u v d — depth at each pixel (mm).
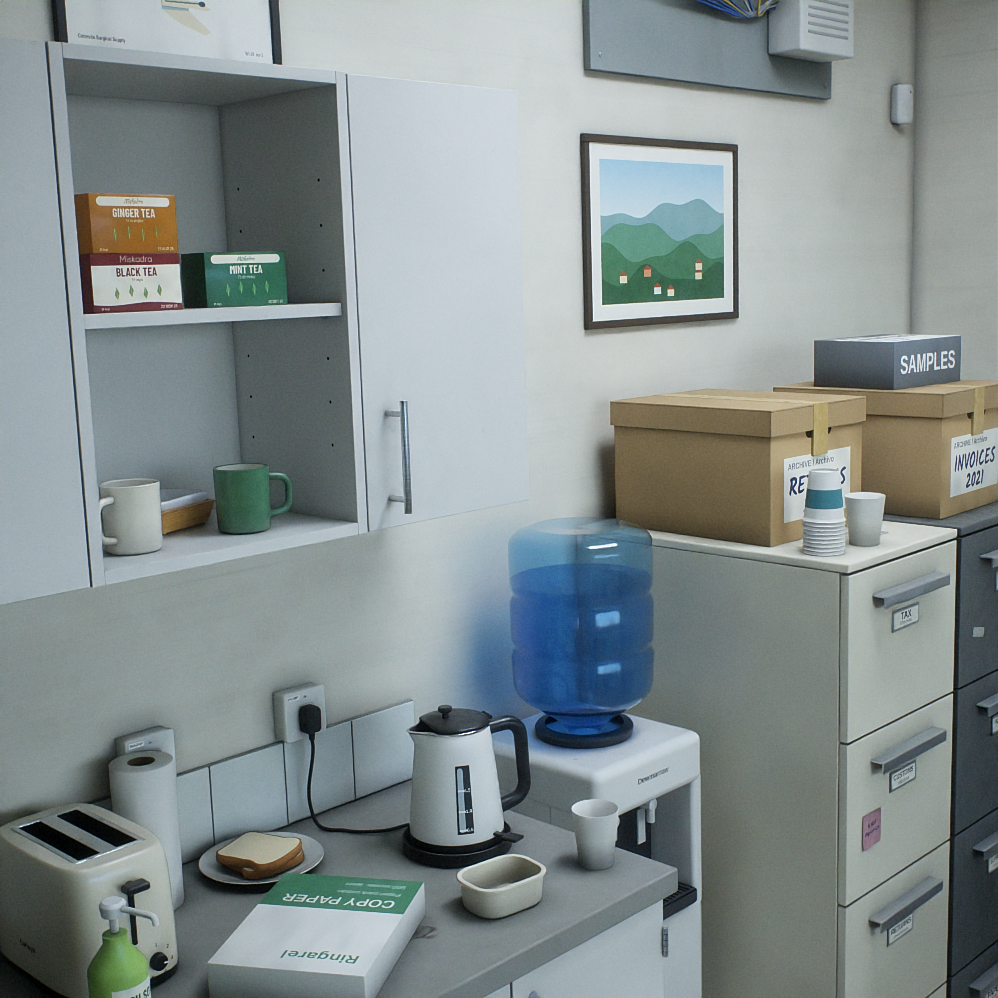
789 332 3376
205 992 1838
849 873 2528
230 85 1910
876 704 2541
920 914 2750
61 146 1646
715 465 2653
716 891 2738
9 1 1913
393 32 2404
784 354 3369
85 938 1782
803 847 2576
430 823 2211
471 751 2202
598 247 2832
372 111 1977
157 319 1773
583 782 2414
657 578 2733
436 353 2109
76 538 1707
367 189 1984
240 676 2299
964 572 2748
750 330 3257
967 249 3658
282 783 2372
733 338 3211
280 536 1939
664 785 2532
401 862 2226
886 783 2597
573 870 2176
